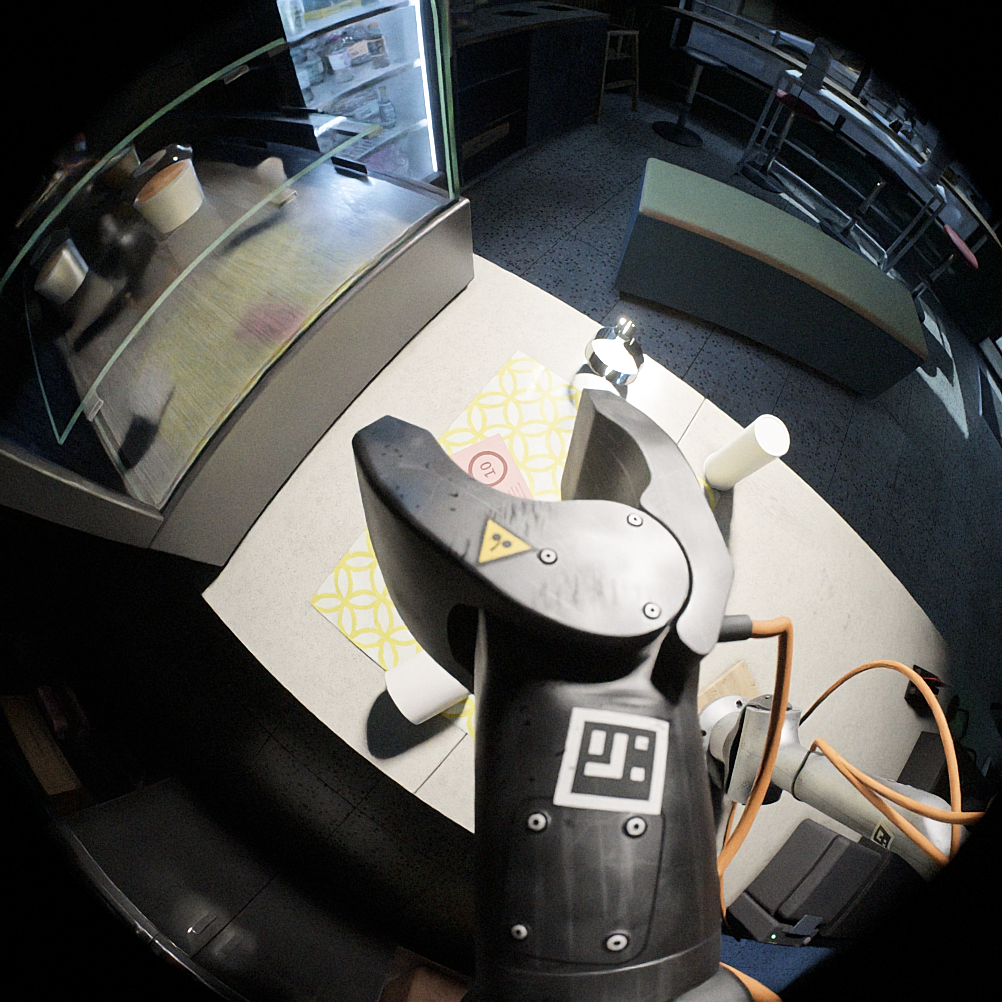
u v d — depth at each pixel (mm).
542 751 89
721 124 2249
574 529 117
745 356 1686
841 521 542
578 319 606
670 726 91
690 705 101
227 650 1373
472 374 582
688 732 93
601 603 102
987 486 1591
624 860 67
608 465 168
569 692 97
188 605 1405
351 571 518
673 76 2043
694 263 1380
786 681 131
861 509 1534
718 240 1232
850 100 1113
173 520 371
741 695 478
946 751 121
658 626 98
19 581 920
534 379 580
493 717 103
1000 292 1297
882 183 1356
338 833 1221
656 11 1492
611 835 72
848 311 1222
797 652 498
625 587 105
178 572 1434
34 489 185
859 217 1714
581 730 89
